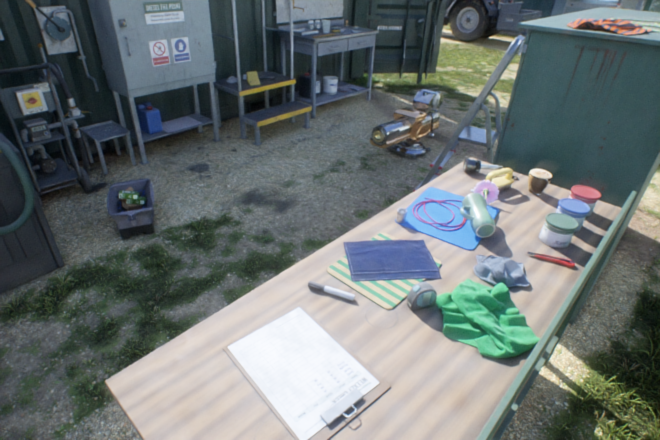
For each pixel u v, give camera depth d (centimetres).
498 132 297.5
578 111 182.1
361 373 90.8
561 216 134.6
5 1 294.1
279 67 508.1
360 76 624.0
